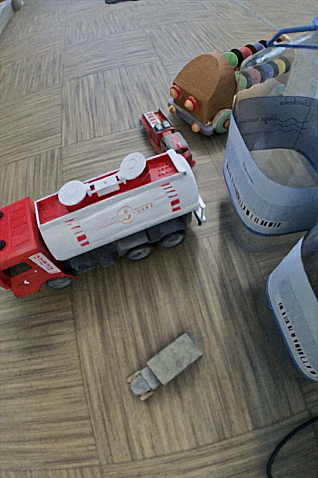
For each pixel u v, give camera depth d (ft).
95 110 2.001
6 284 1.012
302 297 0.754
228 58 1.495
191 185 1.087
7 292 1.366
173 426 1.038
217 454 0.967
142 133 1.830
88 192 1.004
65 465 0.967
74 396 1.116
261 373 1.113
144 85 2.116
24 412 1.081
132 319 1.269
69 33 2.891
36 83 2.325
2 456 0.976
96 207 1.023
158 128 1.593
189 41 2.492
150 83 2.125
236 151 1.055
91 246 1.109
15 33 3.225
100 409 1.086
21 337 1.251
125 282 1.355
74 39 2.765
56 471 0.953
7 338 1.251
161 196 1.073
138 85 2.123
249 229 1.177
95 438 1.026
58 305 1.320
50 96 2.174
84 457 0.986
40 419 1.067
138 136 1.819
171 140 1.506
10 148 1.895
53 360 1.195
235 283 1.314
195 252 1.403
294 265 0.780
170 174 1.078
